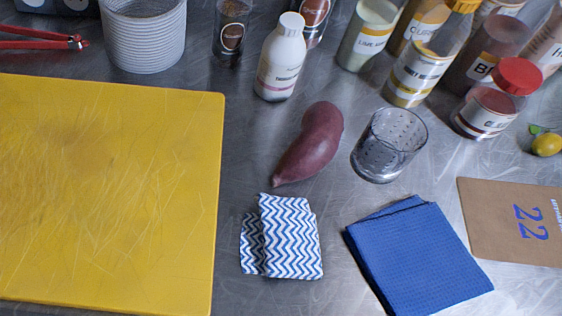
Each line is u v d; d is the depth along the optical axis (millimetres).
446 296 640
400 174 757
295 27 709
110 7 959
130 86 823
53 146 757
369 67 860
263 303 648
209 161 744
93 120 784
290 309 644
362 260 674
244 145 785
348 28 823
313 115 723
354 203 730
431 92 847
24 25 930
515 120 816
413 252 675
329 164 766
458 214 721
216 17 788
